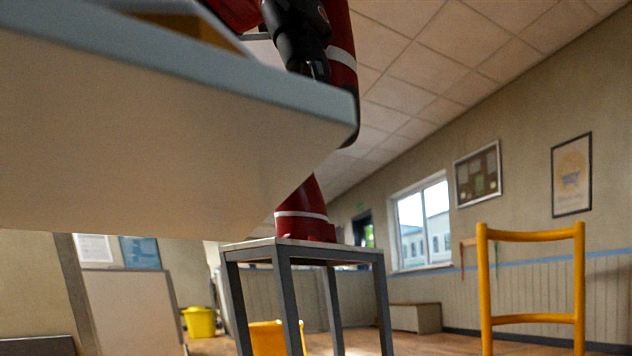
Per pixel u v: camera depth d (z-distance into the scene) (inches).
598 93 114.38
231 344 179.86
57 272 62.40
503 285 161.64
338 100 10.36
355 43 117.42
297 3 23.70
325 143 11.83
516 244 151.91
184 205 19.09
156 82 8.28
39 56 7.30
